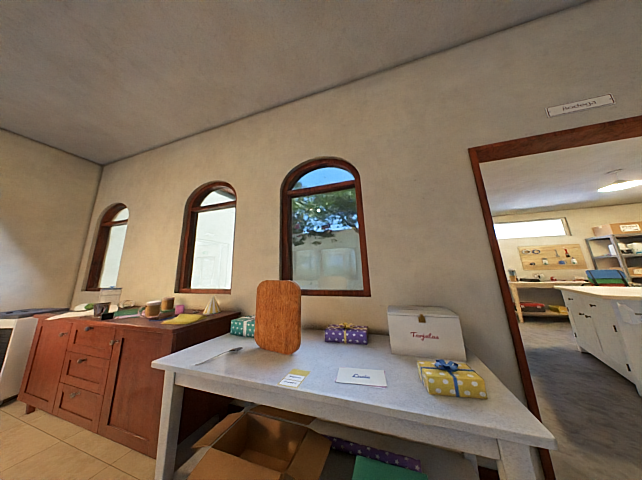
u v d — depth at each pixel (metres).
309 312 1.247
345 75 1.444
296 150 1.538
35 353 1.392
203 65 1.355
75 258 2.230
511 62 1.140
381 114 1.353
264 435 0.854
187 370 0.723
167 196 1.968
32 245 1.972
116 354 1.105
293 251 5.740
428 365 0.616
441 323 0.783
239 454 0.832
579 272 3.705
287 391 0.587
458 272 1.024
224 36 1.193
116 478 0.905
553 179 2.602
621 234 3.269
